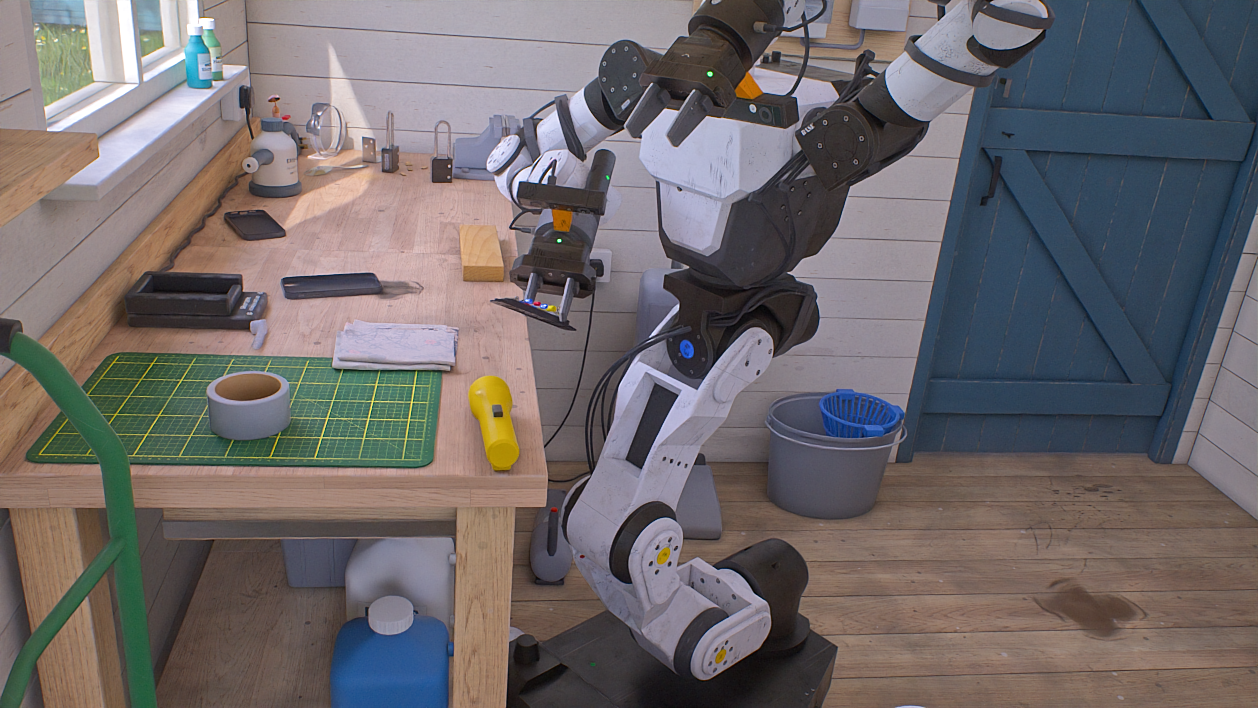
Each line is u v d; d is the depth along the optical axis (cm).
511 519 125.5
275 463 118.1
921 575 265.6
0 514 118.6
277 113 236.0
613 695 192.4
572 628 209.2
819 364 302.6
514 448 119.0
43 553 119.4
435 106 259.0
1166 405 328.4
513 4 251.5
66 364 132.2
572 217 150.1
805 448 278.0
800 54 263.4
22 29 121.8
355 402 133.4
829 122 137.1
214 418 122.0
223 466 117.1
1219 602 264.9
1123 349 317.4
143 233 167.4
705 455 310.3
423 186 233.3
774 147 143.3
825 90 149.0
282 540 195.9
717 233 152.4
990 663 235.6
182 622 198.7
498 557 127.5
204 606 194.6
